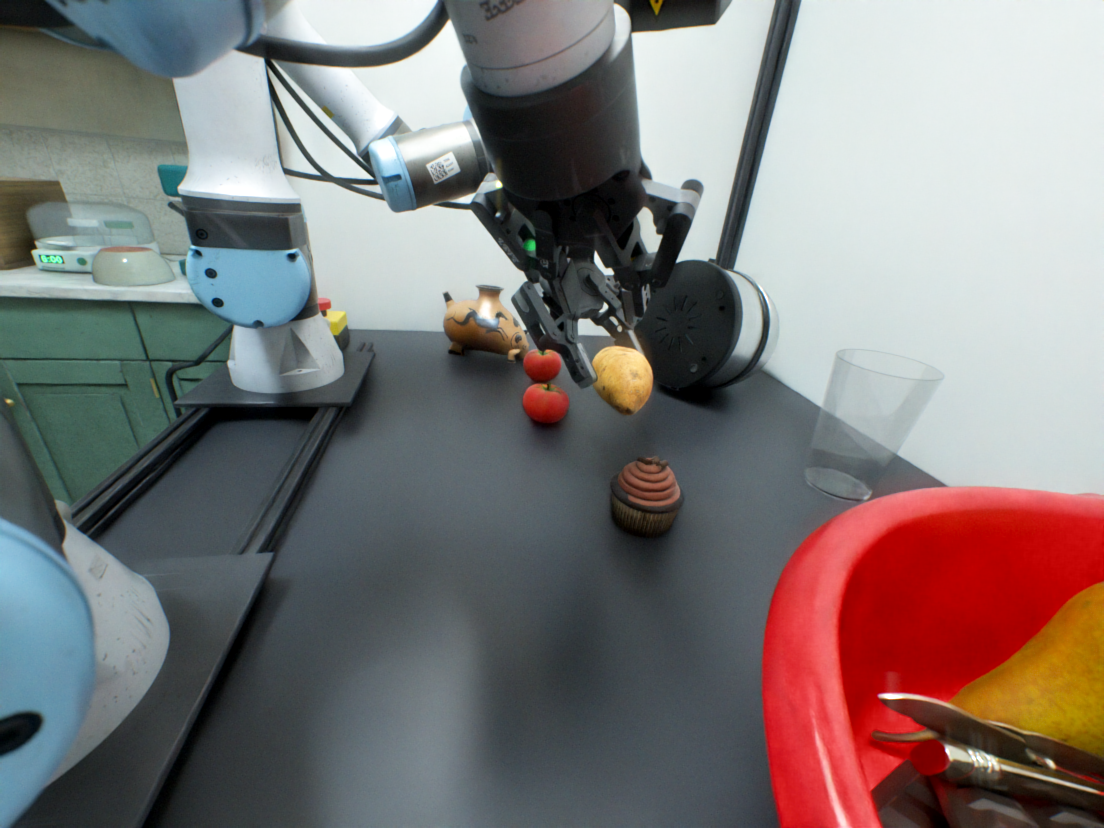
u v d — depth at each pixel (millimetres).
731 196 872
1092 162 401
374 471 459
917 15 551
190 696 230
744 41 770
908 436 563
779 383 778
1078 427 410
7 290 1000
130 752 207
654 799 227
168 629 259
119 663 215
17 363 1083
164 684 234
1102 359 395
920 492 238
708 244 913
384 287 846
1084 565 247
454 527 393
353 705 256
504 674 279
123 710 218
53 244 1198
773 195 800
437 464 478
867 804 111
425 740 243
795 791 117
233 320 398
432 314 883
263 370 529
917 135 551
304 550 357
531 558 367
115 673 214
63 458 1205
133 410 1181
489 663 284
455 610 317
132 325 1088
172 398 586
